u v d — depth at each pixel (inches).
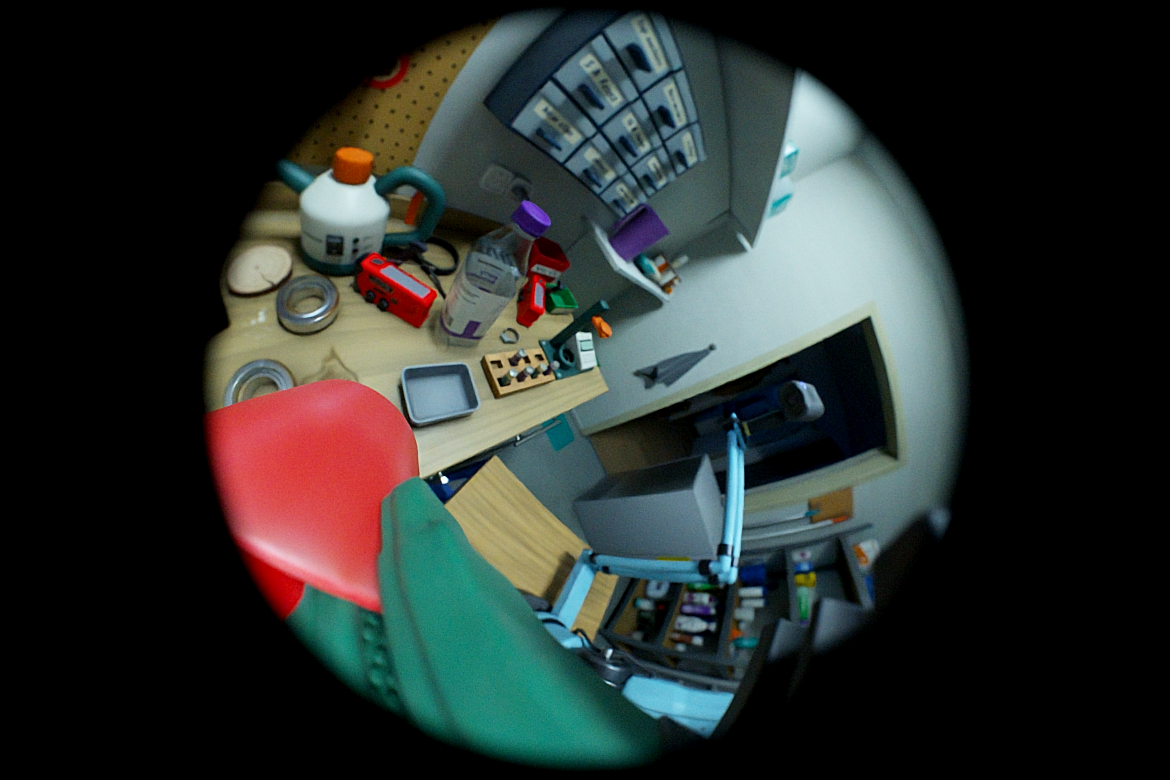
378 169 6.71
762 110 6.71
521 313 16.90
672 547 37.17
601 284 41.44
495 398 13.17
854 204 16.50
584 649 6.52
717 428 150.99
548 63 3.99
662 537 38.46
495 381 12.68
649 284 30.48
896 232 12.77
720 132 12.69
